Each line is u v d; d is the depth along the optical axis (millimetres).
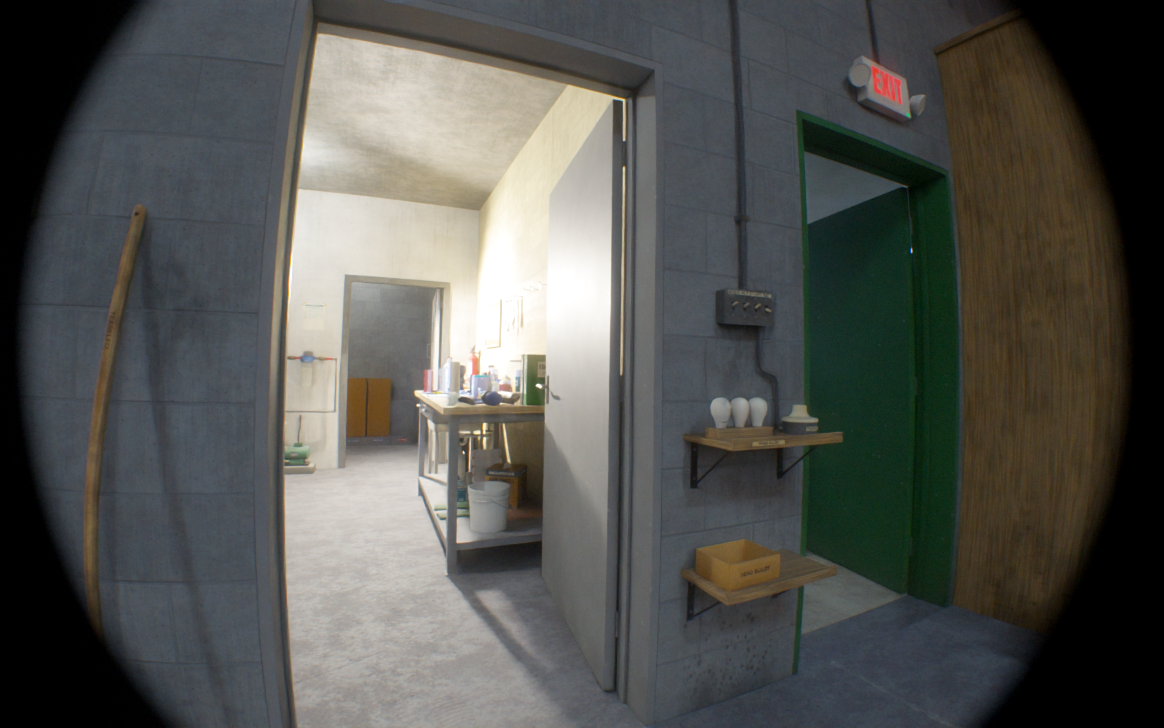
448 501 2534
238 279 1034
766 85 1680
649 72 1508
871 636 1859
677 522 1456
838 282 2754
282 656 1112
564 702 1511
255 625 1010
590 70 1506
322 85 3077
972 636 1748
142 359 949
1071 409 1668
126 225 940
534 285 3577
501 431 4408
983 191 2027
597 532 1686
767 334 1624
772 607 1597
